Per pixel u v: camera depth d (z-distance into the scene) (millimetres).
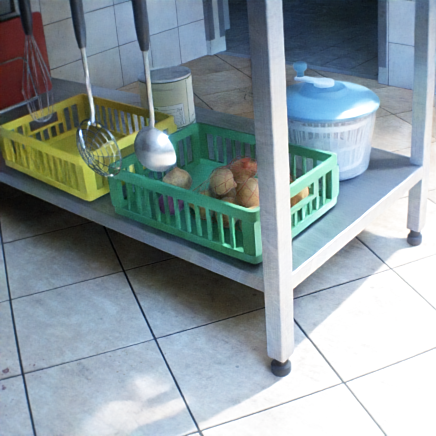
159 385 1317
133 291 1620
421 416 1188
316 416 1215
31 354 1419
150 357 1396
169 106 1850
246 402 1261
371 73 3040
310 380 1303
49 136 1844
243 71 3171
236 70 3194
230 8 4587
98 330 1487
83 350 1426
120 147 1546
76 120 2038
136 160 1472
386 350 1364
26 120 1764
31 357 1410
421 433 1150
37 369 1376
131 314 1534
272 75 1008
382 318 1459
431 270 1608
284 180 1113
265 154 1082
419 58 1471
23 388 1321
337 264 1663
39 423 1230
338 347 1385
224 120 1940
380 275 1607
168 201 1410
